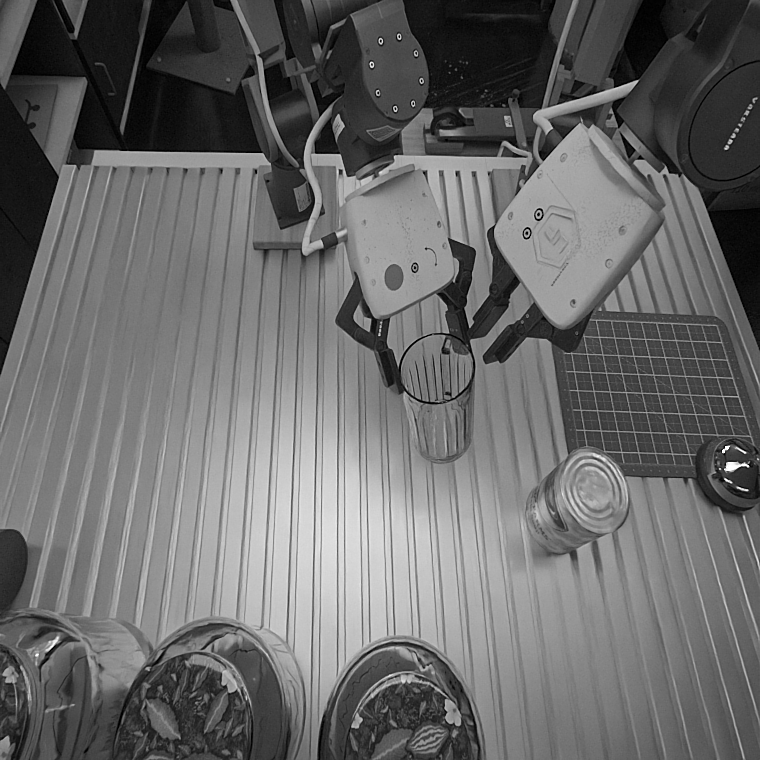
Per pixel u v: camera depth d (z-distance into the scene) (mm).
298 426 642
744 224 2001
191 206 759
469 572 571
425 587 562
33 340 658
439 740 319
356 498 598
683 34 296
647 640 552
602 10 549
